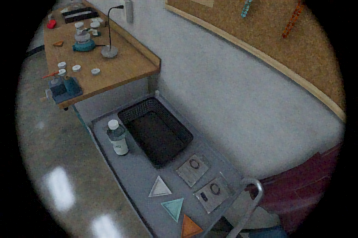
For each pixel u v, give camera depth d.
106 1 1.055
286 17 0.296
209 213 0.502
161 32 0.701
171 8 0.555
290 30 0.285
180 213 0.491
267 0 0.309
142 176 0.556
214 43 0.501
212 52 0.525
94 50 0.884
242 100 0.514
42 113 1.497
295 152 0.429
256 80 0.441
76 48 0.843
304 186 0.399
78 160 1.256
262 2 0.320
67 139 1.364
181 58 0.672
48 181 1.081
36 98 1.614
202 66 0.593
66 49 0.860
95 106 0.893
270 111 0.447
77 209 1.005
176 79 0.776
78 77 0.704
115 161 0.576
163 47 0.743
